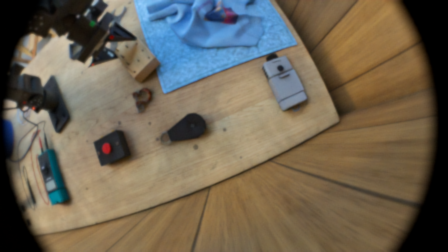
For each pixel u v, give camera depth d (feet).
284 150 1.391
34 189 1.352
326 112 1.415
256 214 0.573
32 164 1.375
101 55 1.216
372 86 1.184
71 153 1.395
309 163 0.832
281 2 1.893
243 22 1.446
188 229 0.667
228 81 1.442
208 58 1.446
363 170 0.450
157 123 1.415
